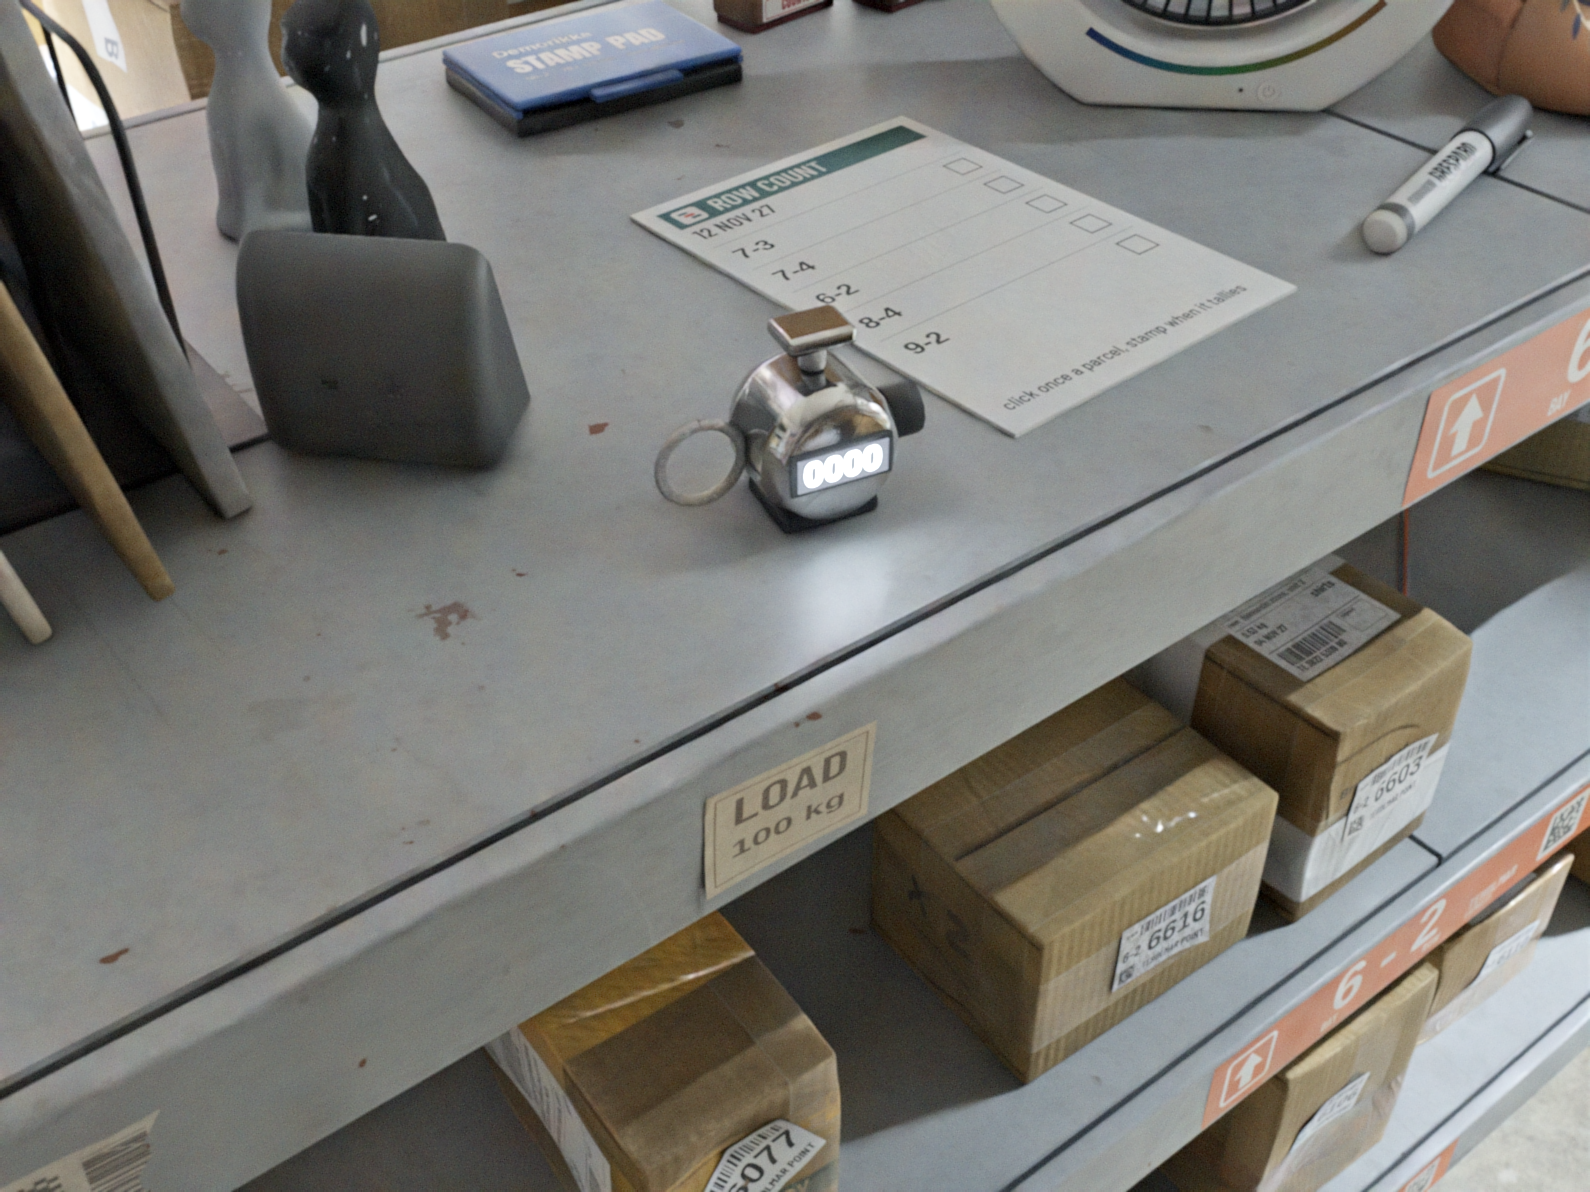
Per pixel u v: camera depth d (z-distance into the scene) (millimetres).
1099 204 665
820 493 486
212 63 999
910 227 651
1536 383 612
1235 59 724
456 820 408
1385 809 822
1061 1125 740
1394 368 570
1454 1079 1165
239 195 637
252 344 502
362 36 558
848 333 471
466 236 654
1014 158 704
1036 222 653
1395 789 819
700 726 435
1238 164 697
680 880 439
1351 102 747
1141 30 737
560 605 473
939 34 818
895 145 711
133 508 513
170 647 461
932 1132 738
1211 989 797
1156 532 500
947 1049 772
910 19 834
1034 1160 727
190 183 694
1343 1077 1004
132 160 478
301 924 383
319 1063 387
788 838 459
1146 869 726
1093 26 722
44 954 377
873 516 505
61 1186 356
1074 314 596
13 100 410
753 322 598
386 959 384
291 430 521
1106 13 733
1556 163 694
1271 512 537
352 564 489
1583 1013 1208
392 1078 406
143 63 1029
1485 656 983
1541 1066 1184
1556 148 706
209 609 474
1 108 433
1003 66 785
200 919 385
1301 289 612
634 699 442
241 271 495
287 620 469
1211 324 589
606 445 537
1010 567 486
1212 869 754
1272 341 583
